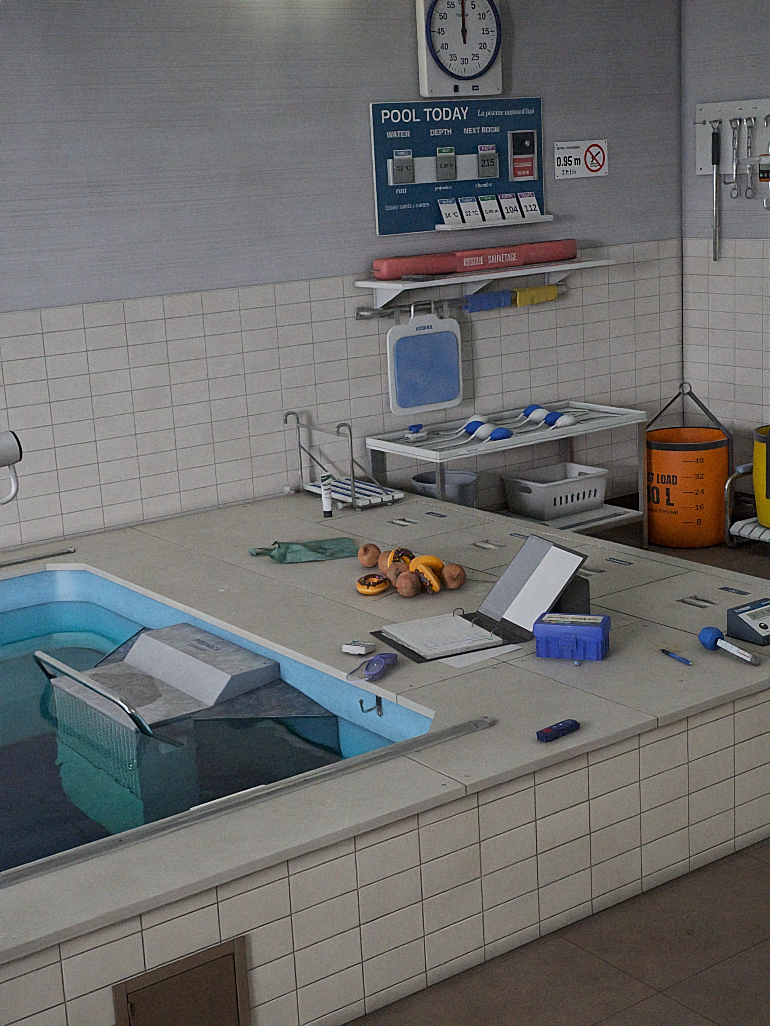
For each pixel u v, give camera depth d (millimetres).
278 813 3060
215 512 5687
